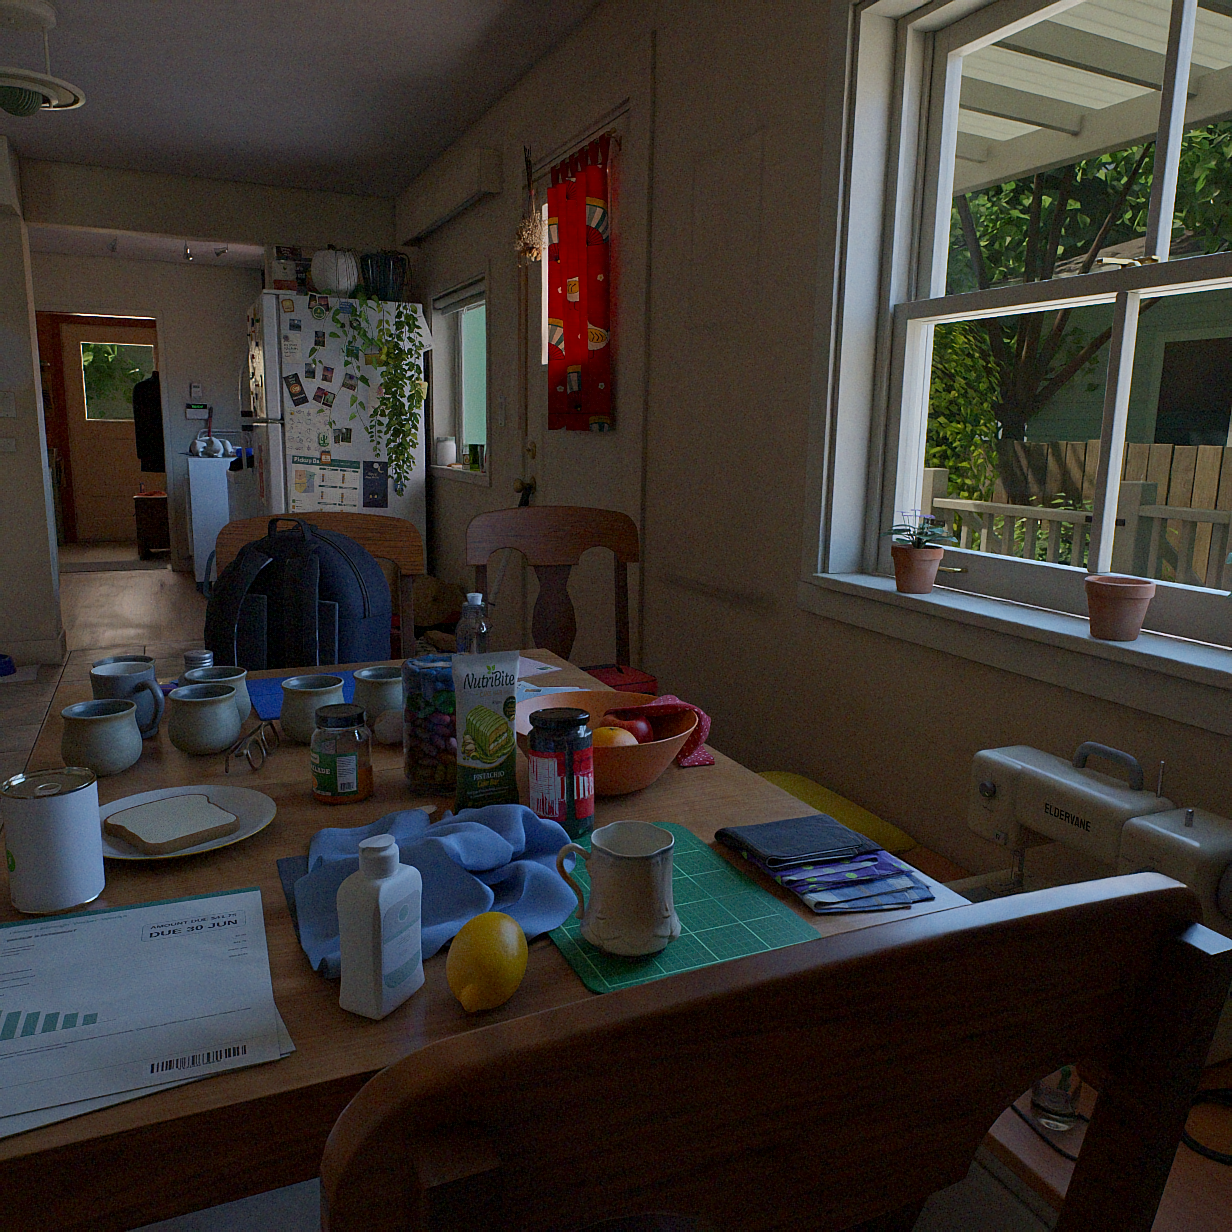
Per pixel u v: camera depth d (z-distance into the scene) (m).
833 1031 0.376
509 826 0.939
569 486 3.286
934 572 1.760
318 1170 0.676
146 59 3.307
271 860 1.000
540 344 3.406
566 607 2.477
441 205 4.084
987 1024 0.417
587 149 2.874
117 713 1.208
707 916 0.895
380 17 2.930
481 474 4.067
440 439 4.765
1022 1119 1.070
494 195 3.768
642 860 0.796
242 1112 0.646
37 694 4.324
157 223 4.856
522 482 3.533
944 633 1.680
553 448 3.399
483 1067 0.328
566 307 3.063
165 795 1.123
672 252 2.509
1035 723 1.533
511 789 1.119
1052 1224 1.002
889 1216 0.444
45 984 0.767
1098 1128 0.509
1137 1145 0.488
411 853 0.862
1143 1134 0.484
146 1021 0.723
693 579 2.511
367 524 2.194
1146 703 1.337
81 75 3.473
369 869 0.727
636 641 2.806
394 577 4.481
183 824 1.034
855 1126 0.402
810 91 1.953
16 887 0.878
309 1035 0.716
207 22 2.990
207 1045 0.696
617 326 2.839
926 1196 0.451
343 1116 0.340
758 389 2.186
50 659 4.859
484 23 2.960
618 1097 0.348
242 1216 1.506
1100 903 0.431
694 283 2.417
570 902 0.893
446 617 4.317
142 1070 0.668
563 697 1.324
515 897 0.896
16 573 4.747
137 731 1.244
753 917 0.894
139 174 4.789
